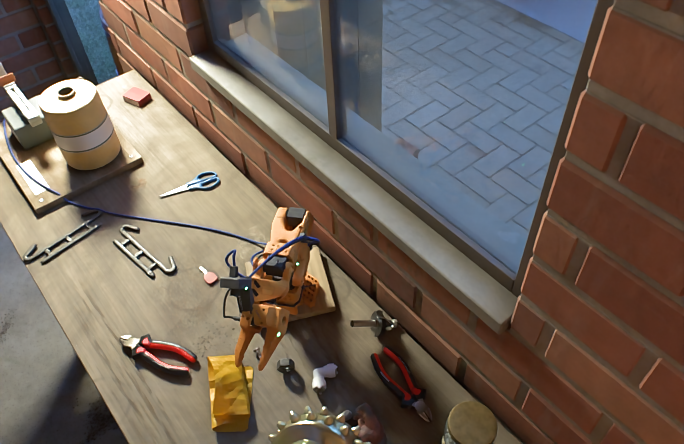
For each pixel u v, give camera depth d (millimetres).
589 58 585
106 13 1733
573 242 674
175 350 1116
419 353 1110
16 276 2368
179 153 1497
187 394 1071
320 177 1096
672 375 654
